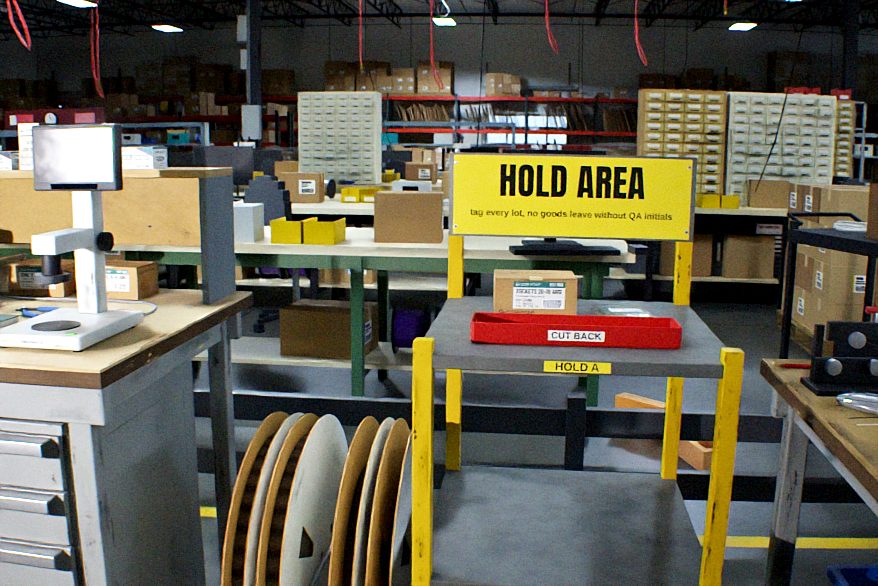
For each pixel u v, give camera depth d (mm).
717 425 1265
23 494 1441
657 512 1615
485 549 1466
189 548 1992
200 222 1849
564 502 1666
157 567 1812
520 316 1434
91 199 1569
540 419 2642
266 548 1519
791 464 1632
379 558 1568
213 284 1897
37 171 1545
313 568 1694
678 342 1332
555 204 1709
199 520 2054
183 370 1947
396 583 1511
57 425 1426
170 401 1878
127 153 1892
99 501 1408
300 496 1589
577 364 1266
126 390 1524
